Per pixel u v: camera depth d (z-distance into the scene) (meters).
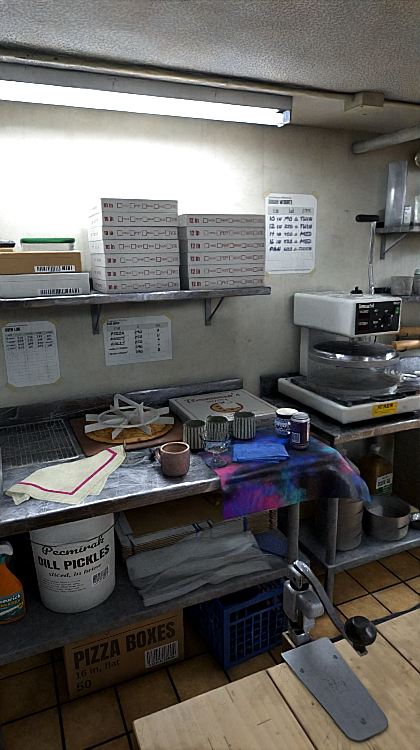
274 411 1.931
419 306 2.664
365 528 2.256
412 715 0.731
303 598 0.820
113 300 1.632
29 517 1.267
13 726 1.621
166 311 2.090
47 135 1.760
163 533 1.814
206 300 2.149
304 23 1.179
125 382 2.090
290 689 0.777
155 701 1.703
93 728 1.610
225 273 1.786
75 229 1.870
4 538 1.952
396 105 1.799
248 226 1.782
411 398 2.030
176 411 2.030
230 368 2.280
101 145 1.840
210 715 0.736
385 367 2.636
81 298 1.589
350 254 2.405
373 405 1.952
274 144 2.115
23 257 1.516
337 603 2.161
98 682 1.741
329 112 1.943
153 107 1.572
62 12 1.107
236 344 2.264
